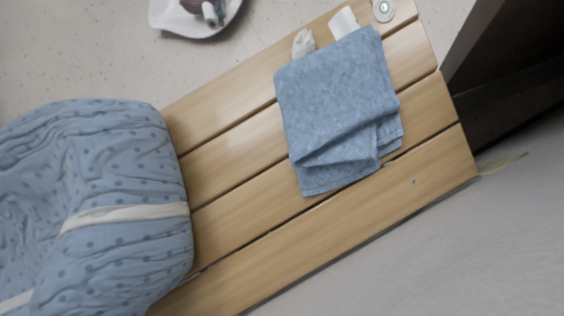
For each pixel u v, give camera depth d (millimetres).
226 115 333
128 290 230
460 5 791
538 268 93
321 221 318
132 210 247
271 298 337
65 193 261
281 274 316
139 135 272
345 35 327
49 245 280
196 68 818
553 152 245
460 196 289
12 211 265
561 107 635
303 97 294
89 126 241
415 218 313
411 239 229
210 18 743
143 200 257
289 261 317
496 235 139
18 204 260
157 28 788
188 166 331
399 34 329
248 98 333
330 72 293
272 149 327
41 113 235
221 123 332
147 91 820
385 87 307
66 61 840
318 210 319
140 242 245
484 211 190
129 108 276
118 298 223
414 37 328
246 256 320
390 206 316
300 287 300
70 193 256
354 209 317
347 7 333
